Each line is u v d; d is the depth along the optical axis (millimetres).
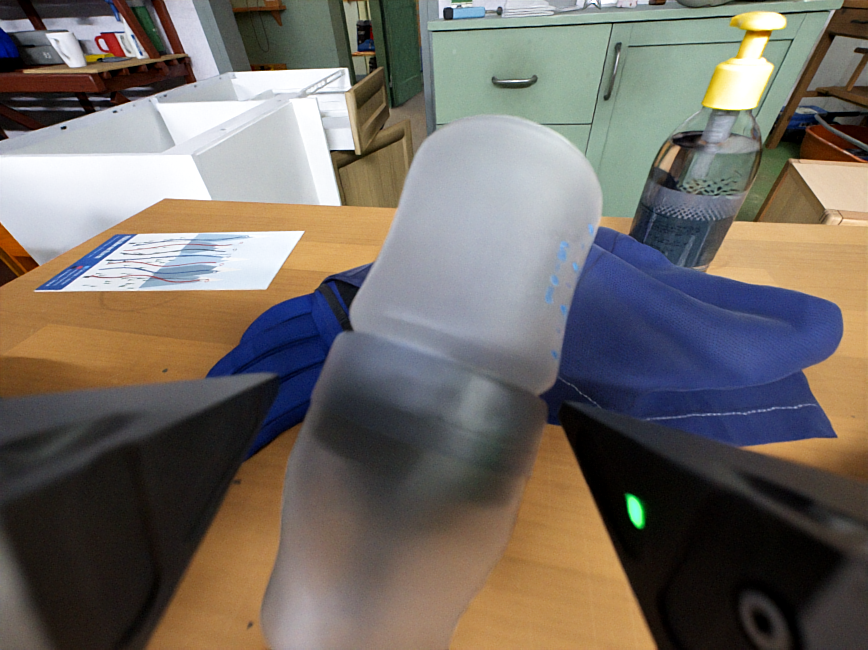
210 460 62
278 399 188
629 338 206
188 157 676
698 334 213
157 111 1167
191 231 409
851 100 2168
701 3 999
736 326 208
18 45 1650
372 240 376
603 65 1167
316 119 1056
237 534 172
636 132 1258
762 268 309
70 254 381
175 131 1186
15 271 1808
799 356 205
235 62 1771
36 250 848
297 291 315
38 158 702
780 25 202
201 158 699
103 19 1730
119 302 314
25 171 722
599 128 1263
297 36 3014
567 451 195
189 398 63
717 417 203
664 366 198
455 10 1164
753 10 1008
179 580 57
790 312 212
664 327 218
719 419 202
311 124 1066
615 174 1355
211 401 63
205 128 1172
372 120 1306
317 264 346
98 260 366
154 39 1650
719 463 60
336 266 342
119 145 1047
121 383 245
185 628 147
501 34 1149
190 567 162
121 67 1456
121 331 285
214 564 163
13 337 286
